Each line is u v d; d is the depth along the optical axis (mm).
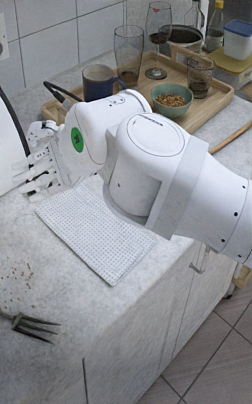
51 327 483
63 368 440
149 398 1090
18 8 922
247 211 328
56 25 1028
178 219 350
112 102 427
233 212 331
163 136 371
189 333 1067
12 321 483
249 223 323
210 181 343
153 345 814
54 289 533
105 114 408
